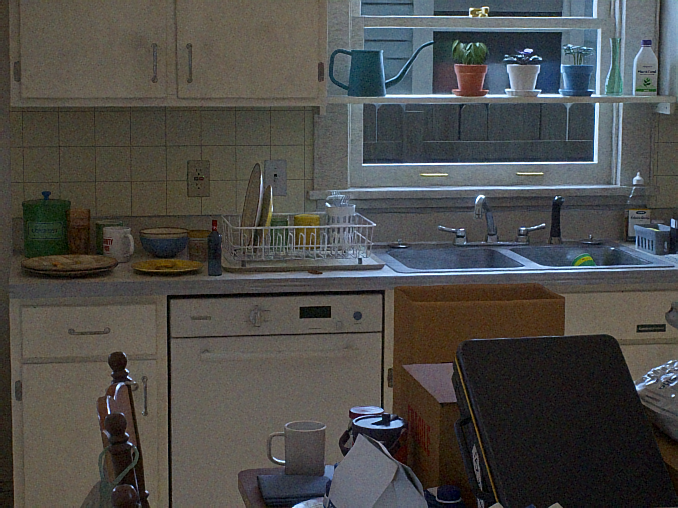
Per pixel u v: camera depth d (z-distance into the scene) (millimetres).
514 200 5102
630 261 4855
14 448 4329
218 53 4557
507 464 2165
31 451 4327
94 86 4505
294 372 4435
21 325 4277
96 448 4359
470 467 2187
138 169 4876
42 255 4676
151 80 4532
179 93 4552
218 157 4917
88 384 4330
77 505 4371
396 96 4864
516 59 4967
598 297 4568
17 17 4451
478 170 5126
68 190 4846
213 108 4892
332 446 4486
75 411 4334
